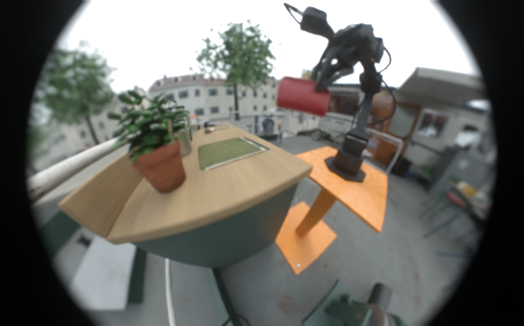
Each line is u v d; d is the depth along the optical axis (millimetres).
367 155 2217
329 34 75
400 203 592
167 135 125
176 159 147
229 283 343
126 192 95
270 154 302
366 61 107
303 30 91
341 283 243
